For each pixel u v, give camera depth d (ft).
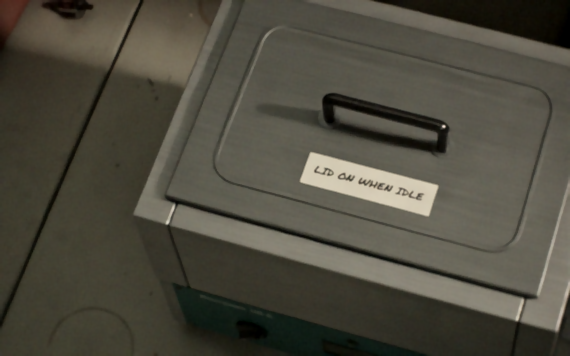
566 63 3.846
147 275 4.499
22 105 4.796
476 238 3.619
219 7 3.996
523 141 3.728
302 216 3.678
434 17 3.935
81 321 4.446
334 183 3.711
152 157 4.677
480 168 3.703
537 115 3.758
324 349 4.146
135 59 4.842
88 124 4.750
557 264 3.598
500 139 3.735
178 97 4.767
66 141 4.724
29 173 4.683
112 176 4.657
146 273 4.502
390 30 3.899
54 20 4.934
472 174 3.697
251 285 3.900
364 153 3.744
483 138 3.739
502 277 3.569
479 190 3.676
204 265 3.882
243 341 4.384
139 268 4.511
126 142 4.707
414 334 3.834
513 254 3.594
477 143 3.734
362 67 3.855
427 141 3.747
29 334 4.439
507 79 3.805
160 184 3.771
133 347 4.398
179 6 4.922
